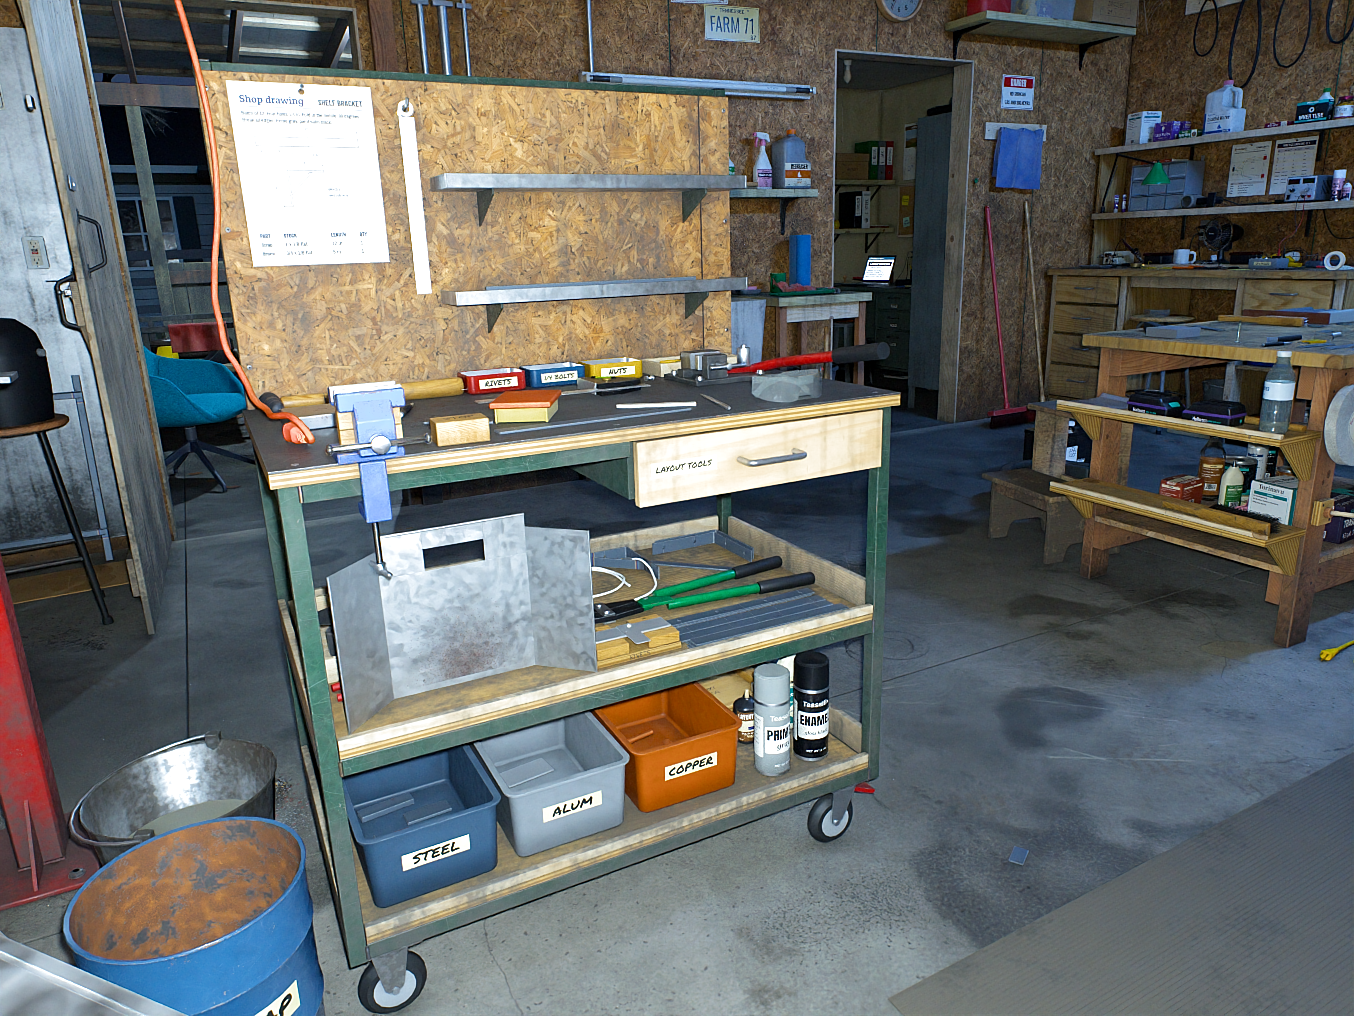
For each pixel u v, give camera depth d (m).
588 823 1.483
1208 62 5.205
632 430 1.290
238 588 3.177
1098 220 5.731
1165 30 5.396
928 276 5.834
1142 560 3.174
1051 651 2.503
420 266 1.581
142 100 6.236
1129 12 5.104
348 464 1.120
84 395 3.473
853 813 1.822
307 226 1.506
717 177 1.719
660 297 1.838
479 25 3.834
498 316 1.628
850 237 7.760
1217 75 5.172
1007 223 5.451
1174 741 2.043
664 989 1.405
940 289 5.759
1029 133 5.266
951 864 1.665
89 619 2.941
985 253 5.424
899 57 4.865
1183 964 1.418
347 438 1.078
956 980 1.401
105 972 1.046
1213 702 2.206
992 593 2.923
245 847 1.303
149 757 1.601
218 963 1.071
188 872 1.289
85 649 2.713
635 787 1.544
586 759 1.655
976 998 1.366
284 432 1.237
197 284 6.710
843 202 7.553
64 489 2.797
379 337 1.603
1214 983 1.380
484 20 3.839
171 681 2.488
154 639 2.769
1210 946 1.451
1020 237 5.525
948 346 5.557
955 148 5.271
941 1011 1.346
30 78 3.189
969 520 3.682
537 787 1.415
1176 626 2.636
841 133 7.488
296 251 1.507
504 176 1.536
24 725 1.662
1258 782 1.882
